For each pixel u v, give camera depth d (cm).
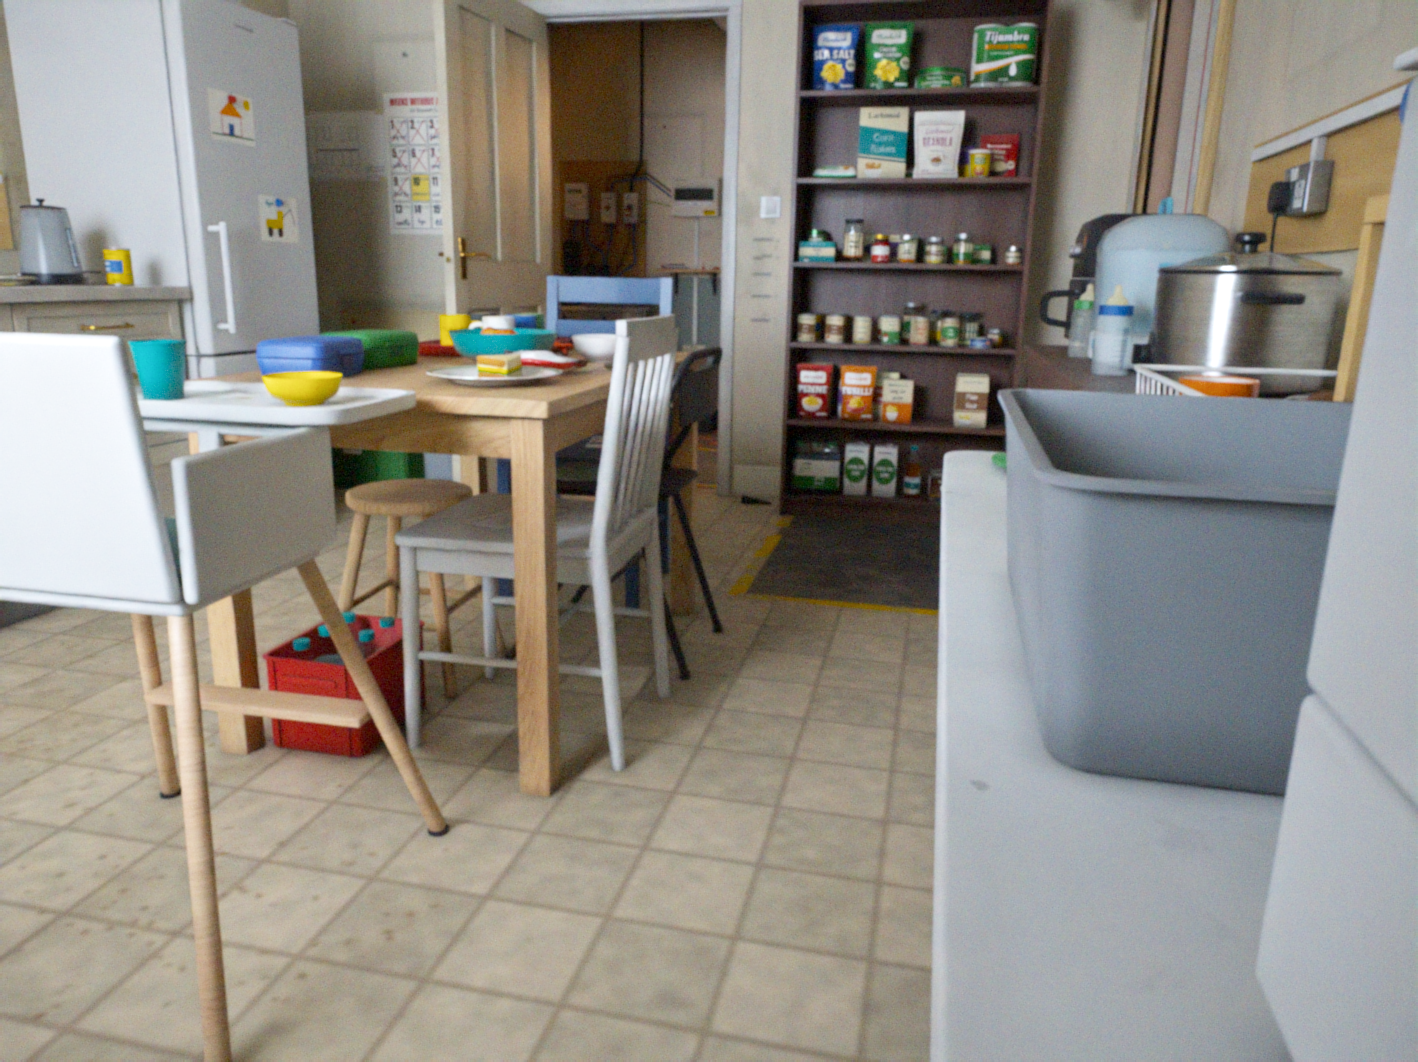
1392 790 22.8
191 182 311.2
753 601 308.2
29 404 117.8
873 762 206.9
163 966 142.9
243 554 133.1
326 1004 136.0
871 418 409.9
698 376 239.8
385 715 165.7
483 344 224.0
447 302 378.5
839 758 208.4
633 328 184.8
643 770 201.8
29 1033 130.1
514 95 408.9
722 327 438.5
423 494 238.7
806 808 188.5
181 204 314.7
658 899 160.2
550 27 633.5
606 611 193.7
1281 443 72.3
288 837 175.7
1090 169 392.4
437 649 264.3
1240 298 138.1
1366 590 24.5
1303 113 198.1
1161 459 74.3
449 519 211.6
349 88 453.2
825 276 420.9
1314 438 71.8
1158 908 36.5
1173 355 149.7
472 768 201.3
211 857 125.2
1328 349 144.8
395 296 471.2
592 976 142.4
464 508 221.7
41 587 127.8
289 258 358.0
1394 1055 21.5
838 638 277.9
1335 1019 24.4
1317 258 184.6
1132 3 376.5
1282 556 41.2
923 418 422.8
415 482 251.4
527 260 432.1
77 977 140.4
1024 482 57.6
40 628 274.2
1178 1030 30.6
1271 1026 30.8
